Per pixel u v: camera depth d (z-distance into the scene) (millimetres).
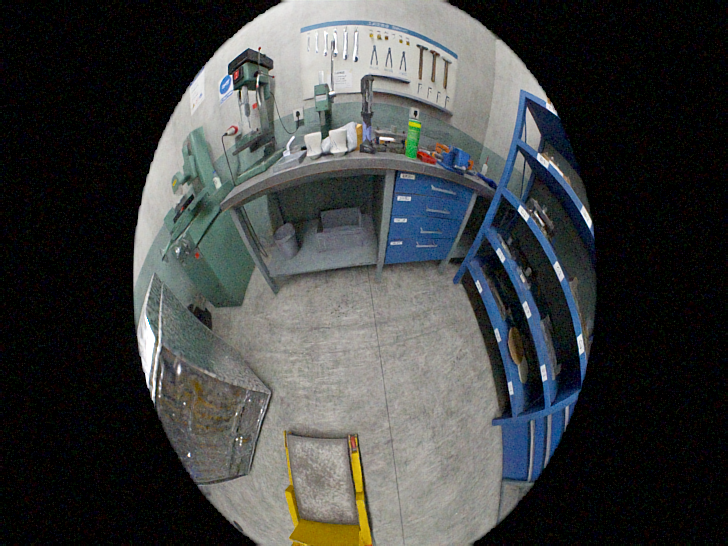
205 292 794
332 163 527
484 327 1000
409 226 881
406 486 426
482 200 1156
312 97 617
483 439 481
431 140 946
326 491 348
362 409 742
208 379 246
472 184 619
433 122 830
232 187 811
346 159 526
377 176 1005
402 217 827
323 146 535
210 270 655
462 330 1006
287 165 503
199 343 300
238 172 806
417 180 662
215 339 541
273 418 629
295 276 1267
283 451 514
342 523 208
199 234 477
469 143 904
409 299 1169
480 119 663
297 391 767
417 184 679
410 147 545
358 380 842
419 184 679
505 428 414
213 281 740
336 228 1298
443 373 840
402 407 743
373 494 408
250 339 906
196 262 551
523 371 455
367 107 424
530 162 274
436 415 687
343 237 1086
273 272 1033
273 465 426
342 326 1039
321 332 1006
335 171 597
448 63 341
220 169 667
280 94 510
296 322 1033
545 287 429
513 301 741
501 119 456
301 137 828
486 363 821
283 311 1074
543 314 363
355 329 1030
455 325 1034
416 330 1027
